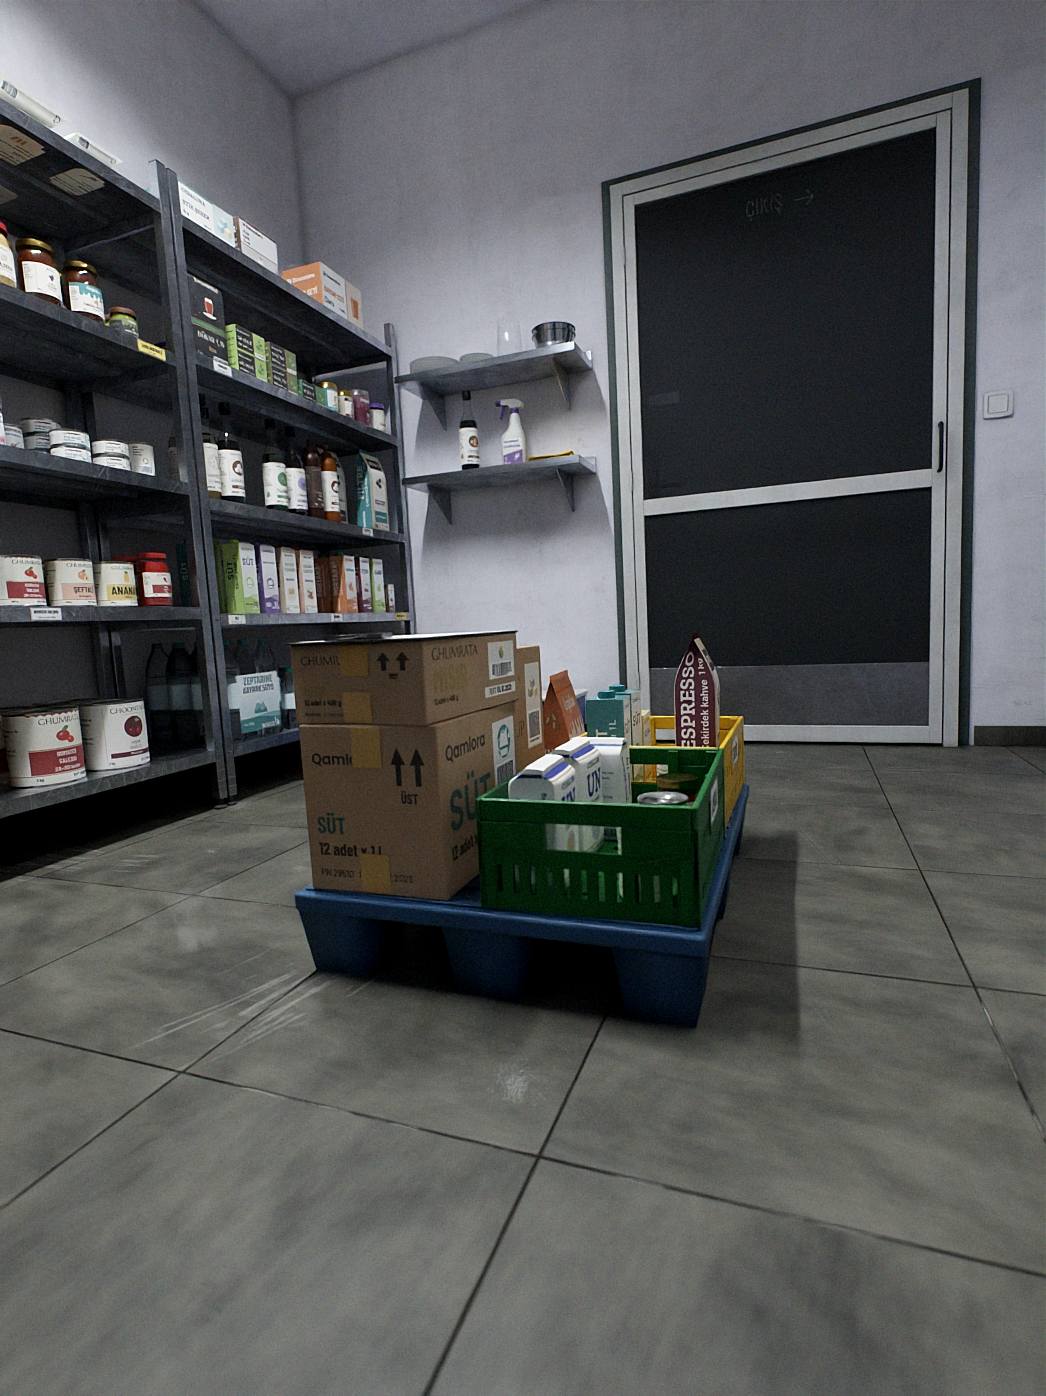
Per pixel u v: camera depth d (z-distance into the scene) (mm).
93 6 2241
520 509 2977
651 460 2738
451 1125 724
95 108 2245
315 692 1019
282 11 2684
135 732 1868
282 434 2911
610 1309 522
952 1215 588
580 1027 886
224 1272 569
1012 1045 807
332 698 1008
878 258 2396
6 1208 645
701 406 2651
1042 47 2198
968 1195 607
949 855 1422
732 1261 556
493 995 969
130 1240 604
